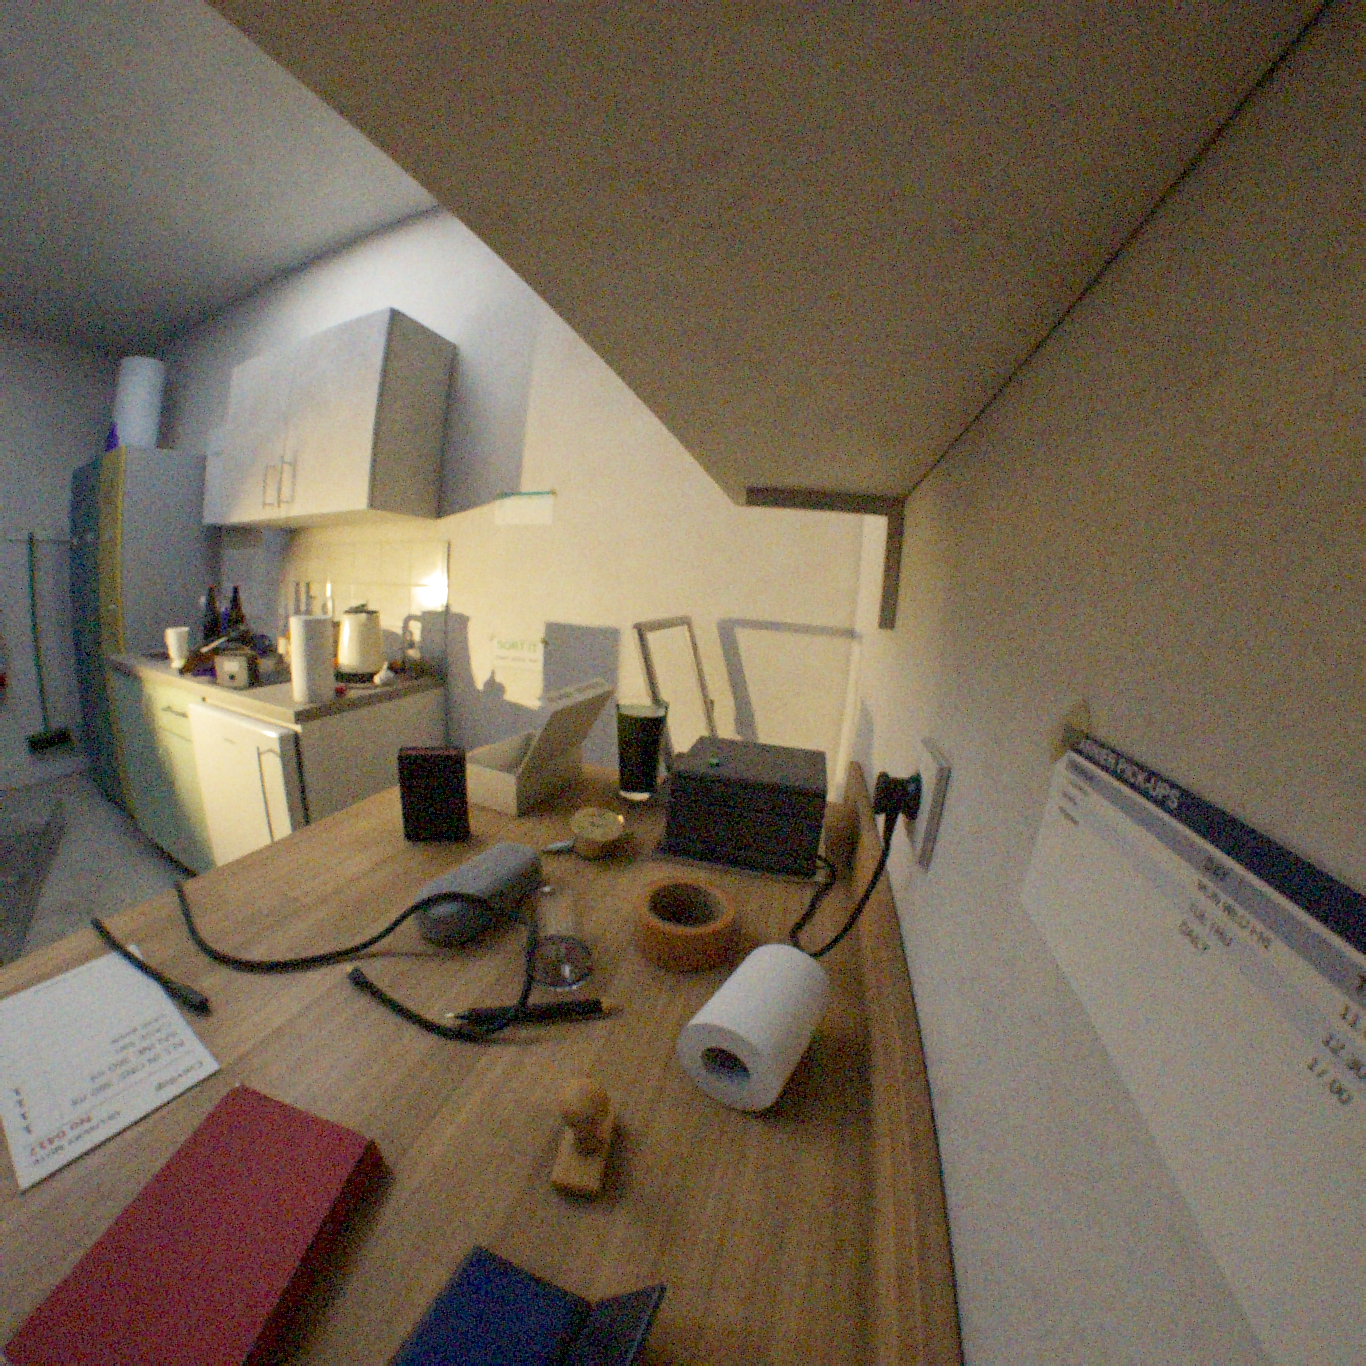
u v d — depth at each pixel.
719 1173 0.241
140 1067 0.206
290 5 0.052
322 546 1.708
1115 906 0.125
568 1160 0.231
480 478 1.496
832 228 0.154
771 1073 0.271
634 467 1.367
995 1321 0.089
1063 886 0.160
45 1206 0.101
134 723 1.422
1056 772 0.183
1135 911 0.114
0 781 1.563
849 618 1.281
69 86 0.465
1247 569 0.086
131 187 0.862
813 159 0.119
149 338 1.854
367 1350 0.109
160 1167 0.153
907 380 0.282
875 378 0.287
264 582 1.837
